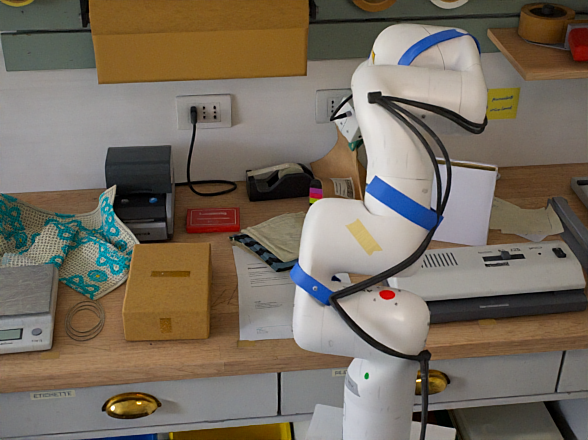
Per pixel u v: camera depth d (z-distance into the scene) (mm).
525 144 2083
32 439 1603
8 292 1612
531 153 2098
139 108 1917
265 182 1988
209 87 1911
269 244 1778
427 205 1129
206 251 1683
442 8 1851
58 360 1520
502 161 2100
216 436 2169
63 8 1755
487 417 1999
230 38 1687
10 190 1984
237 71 1725
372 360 1153
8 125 1902
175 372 1521
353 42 1867
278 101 1948
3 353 1525
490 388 1674
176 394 1587
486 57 1953
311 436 1362
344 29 1849
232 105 1940
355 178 1948
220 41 1688
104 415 1593
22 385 1495
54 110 1896
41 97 1877
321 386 1619
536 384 1683
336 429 1375
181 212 1921
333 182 1908
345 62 1919
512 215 1916
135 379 1518
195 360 1523
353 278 1725
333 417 1396
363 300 1135
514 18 1882
